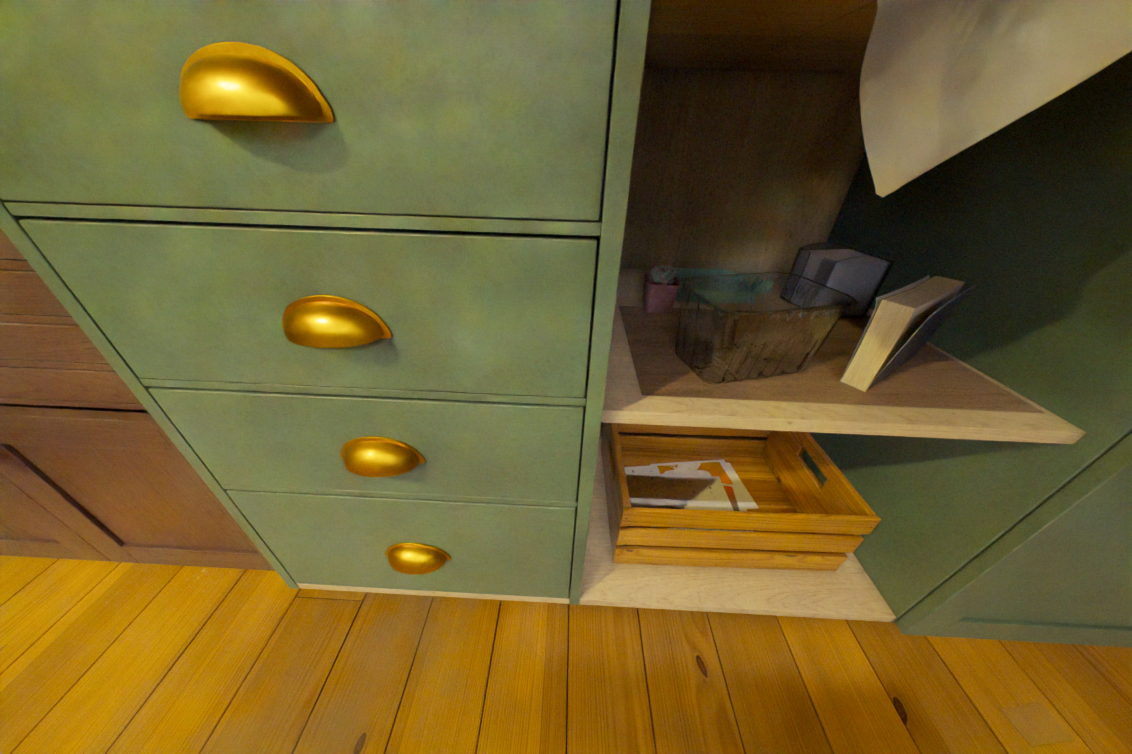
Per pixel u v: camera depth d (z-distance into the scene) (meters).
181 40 0.223
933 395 0.439
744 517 0.575
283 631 0.644
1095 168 0.392
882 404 0.421
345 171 0.260
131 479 0.535
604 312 0.313
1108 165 0.382
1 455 0.506
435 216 0.278
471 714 0.558
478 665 0.610
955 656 0.638
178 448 0.436
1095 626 0.558
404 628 0.653
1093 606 0.529
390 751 0.522
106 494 0.559
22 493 0.555
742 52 0.517
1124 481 0.375
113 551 0.644
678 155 0.722
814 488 0.704
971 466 0.498
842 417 0.401
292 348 0.348
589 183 0.258
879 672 0.616
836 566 0.649
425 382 0.364
